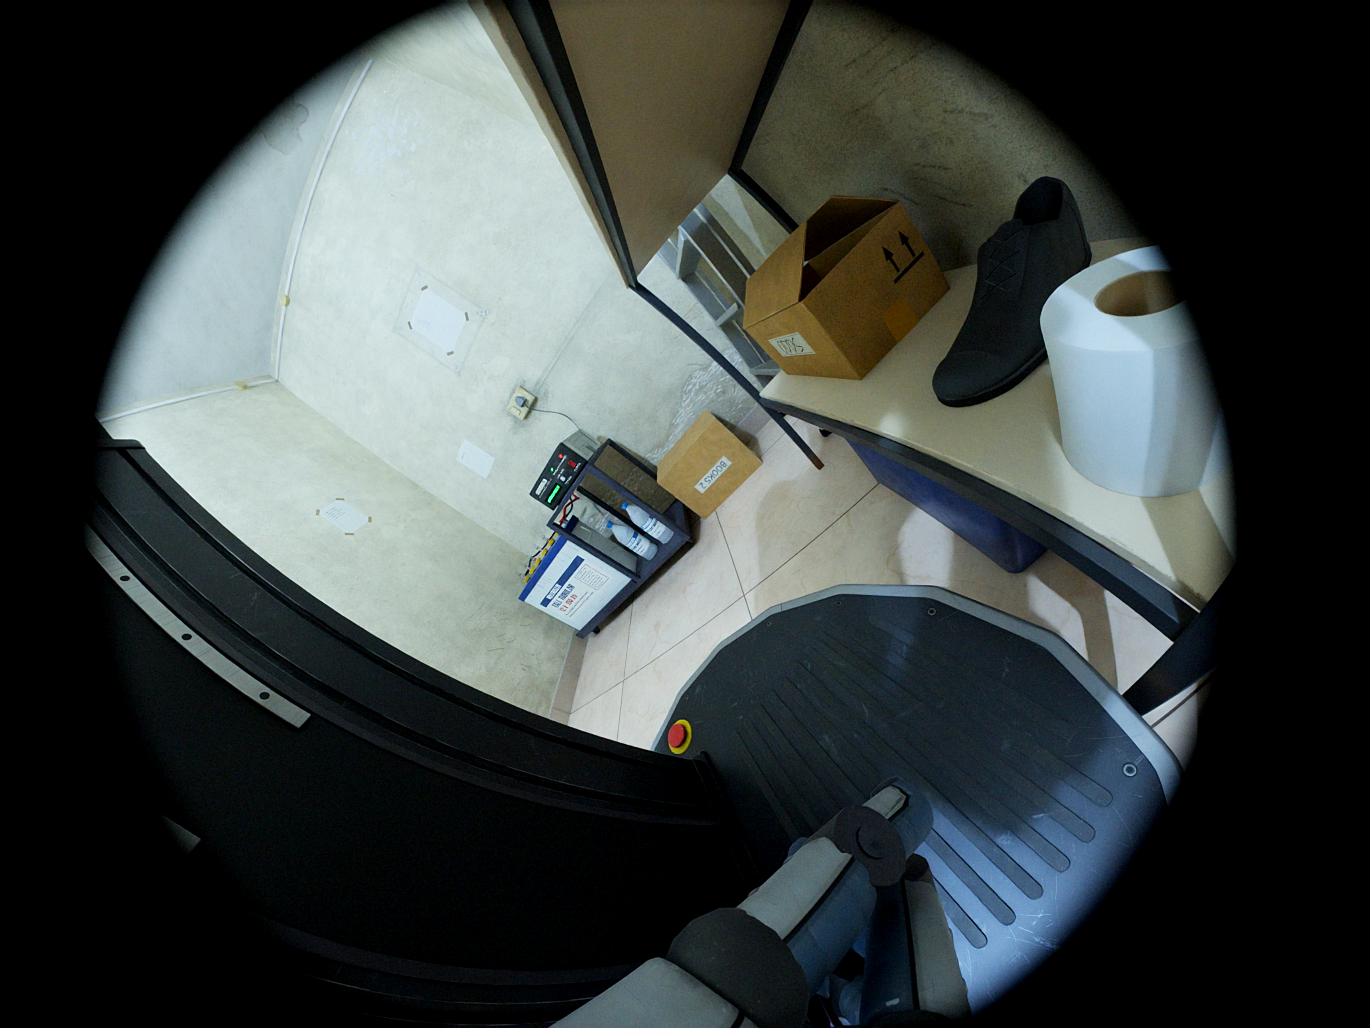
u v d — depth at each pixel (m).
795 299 0.313
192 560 0.087
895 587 0.241
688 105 0.180
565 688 1.314
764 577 0.759
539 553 1.765
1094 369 0.059
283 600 0.134
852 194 0.319
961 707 0.143
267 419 0.922
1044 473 0.121
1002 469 0.149
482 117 0.563
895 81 0.116
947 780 0.125
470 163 0.672
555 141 0.136
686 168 0.308
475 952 0.060
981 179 0.153
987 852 0.080
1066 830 0.056
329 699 0.117
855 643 0.245
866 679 0.217
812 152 0.289
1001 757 0.107
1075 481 0.102
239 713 0.069
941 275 0.261
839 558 0.588
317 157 0.478
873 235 0.249
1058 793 0.070
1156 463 0.052
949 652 0.171
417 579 1.159
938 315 0.272
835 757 0.196
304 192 0.555
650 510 1.073
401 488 1.389
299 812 0.062
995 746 0.113
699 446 1.096
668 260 0.866
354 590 0.914
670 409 1.302
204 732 0.050
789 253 0.306
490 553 1.575
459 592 1.279
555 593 1.354
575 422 1.333
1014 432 0.148
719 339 1.128
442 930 0.061
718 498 1.217
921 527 0.455
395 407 1.239
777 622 0.343
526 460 1.435
